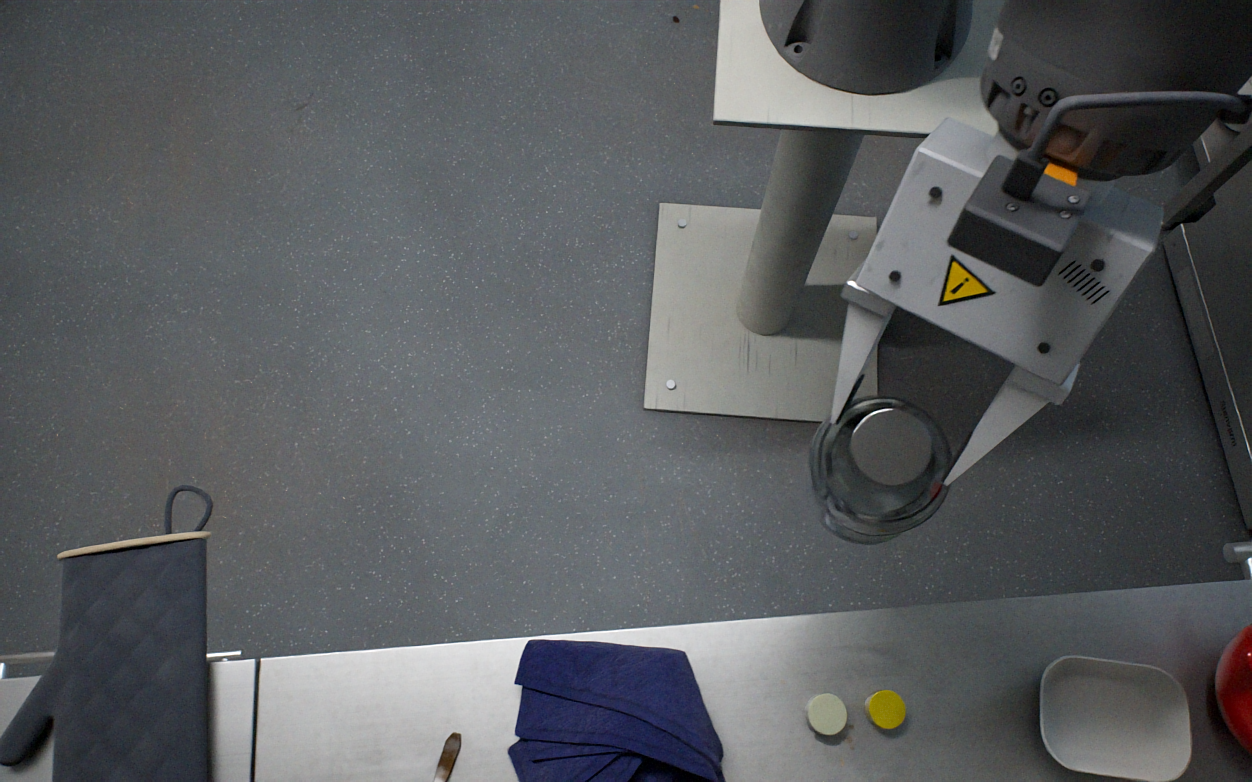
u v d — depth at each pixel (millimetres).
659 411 1814
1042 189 380
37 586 1723
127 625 787
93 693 773
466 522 1750
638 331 1868
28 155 2019
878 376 1831
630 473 1775
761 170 1982
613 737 725
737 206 1955
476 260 1923
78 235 1955
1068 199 377
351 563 1728
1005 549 1720
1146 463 1768
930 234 466
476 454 1791
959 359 1840
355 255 1931
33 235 1956
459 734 779
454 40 2100
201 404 1832
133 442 1809
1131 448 1778
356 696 793
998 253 377
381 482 1776
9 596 1718
